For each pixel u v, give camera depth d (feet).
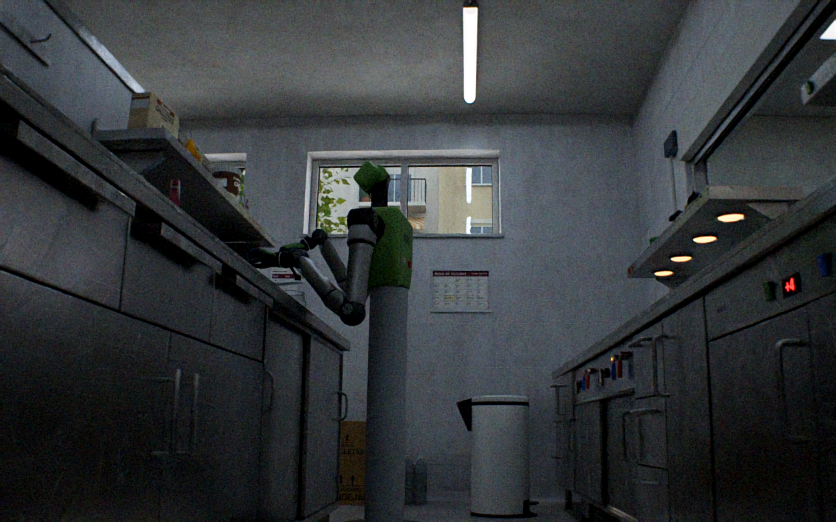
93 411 3.369
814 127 17.998
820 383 3.789
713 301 5.581
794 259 4.133
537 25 14.400
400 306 9.178
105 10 13.851
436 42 15.156
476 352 17.249
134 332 3.833
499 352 17.214
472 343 17.303
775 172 17.790
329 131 18.776
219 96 17.731
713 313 5.579
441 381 17.145
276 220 18.312
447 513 13.979
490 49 15.397
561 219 17.857
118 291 3.650
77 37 6.562
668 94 14.946
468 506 15.325
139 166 7.060
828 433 3.682
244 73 16.556
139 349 3.892
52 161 2.830
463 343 17.317
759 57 9.877
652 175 16.409
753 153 17.939
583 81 16.716
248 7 13.860
